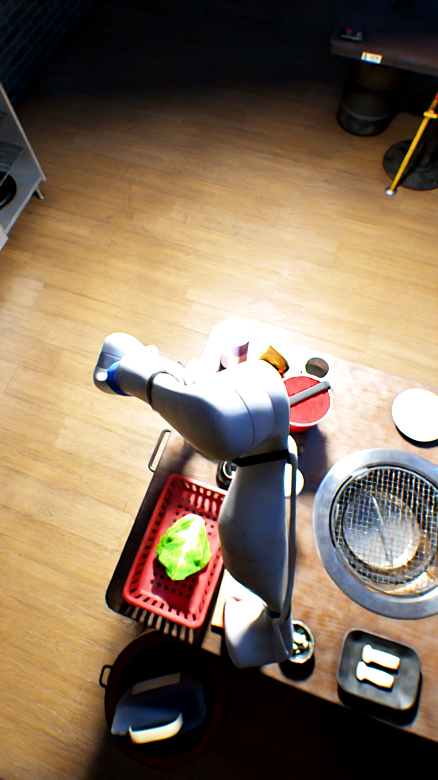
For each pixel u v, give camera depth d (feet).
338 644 2.952
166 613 2.889
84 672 4.964
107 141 7.888
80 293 6.762
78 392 6.179
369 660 2.877
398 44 5.120
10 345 6.473
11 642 5.087
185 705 3.172
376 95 7.029
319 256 6.894
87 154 7.788
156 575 3.124
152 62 8.632
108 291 6.763
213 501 3.297
